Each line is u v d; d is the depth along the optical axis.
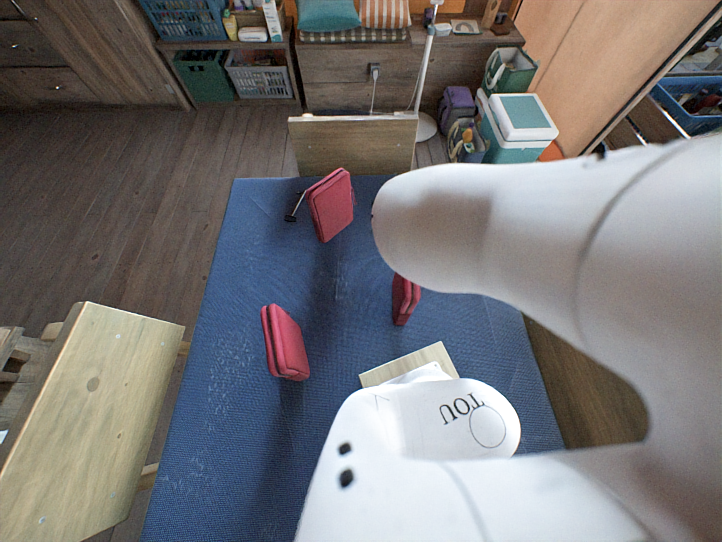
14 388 0.992
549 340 0.582
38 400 0.399
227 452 0.450
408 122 0.729
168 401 1.158
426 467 0.081
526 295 0.102
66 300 1.370
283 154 1.896
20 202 1.670
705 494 0.057
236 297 0.580
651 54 1.117
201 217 1.627
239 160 1.864
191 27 1.692
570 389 0.532
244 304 0.573
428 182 0.139
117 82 1.871
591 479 0.070
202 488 0.427
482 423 0.220
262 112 2.123
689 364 0.052
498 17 1.849
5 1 1.477
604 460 0.076
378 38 1.722
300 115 2.109
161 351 0.597
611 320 0.067
